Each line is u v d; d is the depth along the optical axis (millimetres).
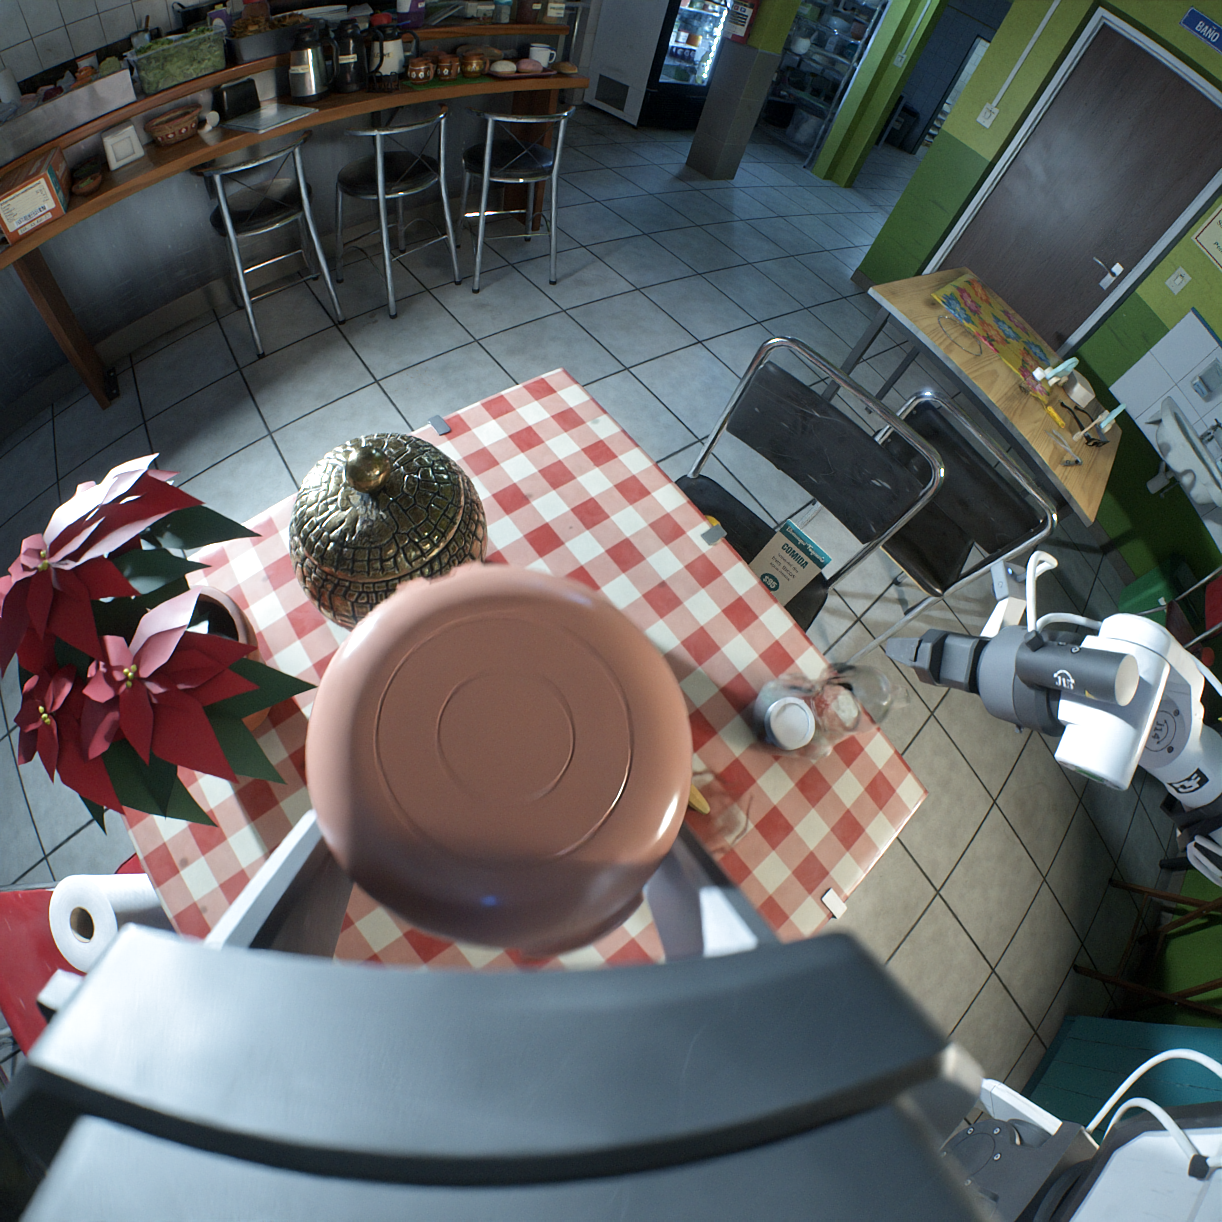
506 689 98
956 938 1252
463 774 90
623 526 662
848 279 2559
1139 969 1274
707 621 633
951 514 988
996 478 848
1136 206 1184
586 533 648
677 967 52
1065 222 1511
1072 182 1358
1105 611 1974
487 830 87
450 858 83
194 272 1441
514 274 1964
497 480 653
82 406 1354
